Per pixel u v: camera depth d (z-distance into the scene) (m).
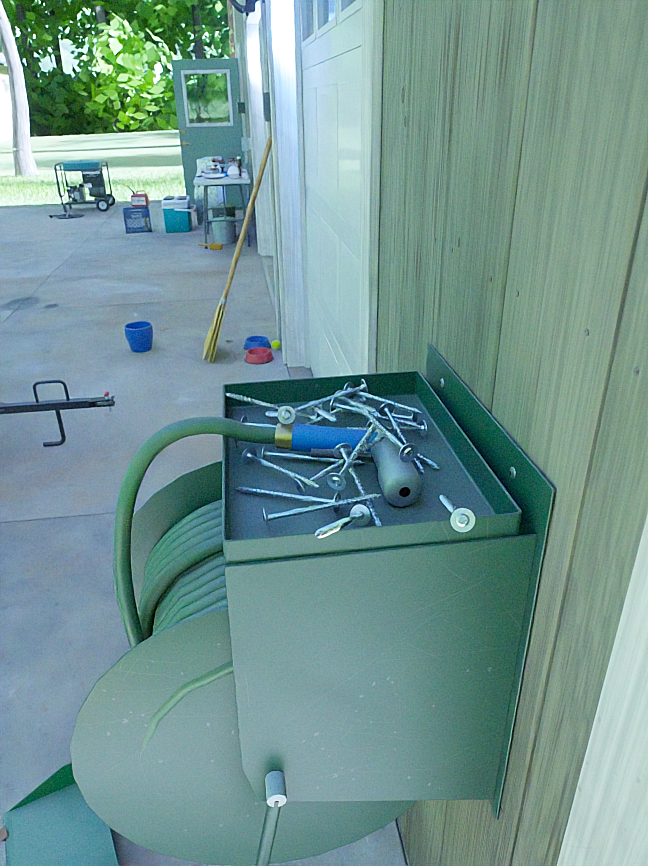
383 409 0.815
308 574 0.593
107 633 2.018
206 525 0.871
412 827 1.319
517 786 0.724
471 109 0.701
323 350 3.228
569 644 0.573
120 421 3.374
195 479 0.917
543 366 0.580
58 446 3.139
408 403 0.909
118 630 2.028
